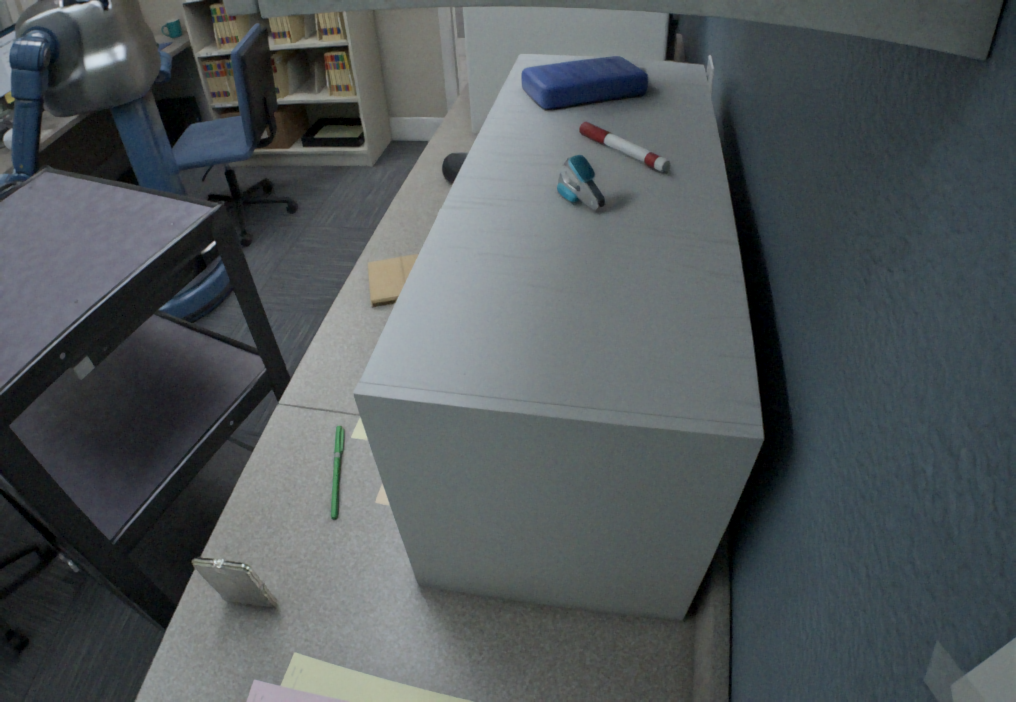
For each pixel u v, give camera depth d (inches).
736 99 32.41
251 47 92.52
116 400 49.54
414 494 22.07
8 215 44.18
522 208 25.28
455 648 25.70
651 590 24.28
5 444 30.02
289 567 28.56
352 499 31.22
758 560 20.26
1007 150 7.75
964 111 9.00
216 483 65.88
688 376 18.54
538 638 25.89
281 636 26.11
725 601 22.99
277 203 121.83
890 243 12.24
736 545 23.82
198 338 54.61
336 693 24.28
